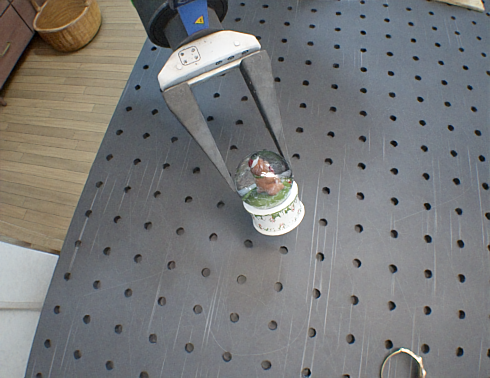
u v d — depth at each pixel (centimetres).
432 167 43.5
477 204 40.8
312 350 35.5
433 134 45.6
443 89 48.8
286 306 37.7
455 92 48.4
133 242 42.2
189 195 44.4
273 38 55.3
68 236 43.1
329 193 43.0
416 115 47.1
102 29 173.7
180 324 37.6
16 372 44.5
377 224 40.8
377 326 35.9
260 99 30.8
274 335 36.4
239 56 31.0
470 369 32.6
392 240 39.9
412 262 38.5
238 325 37.2
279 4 59.1
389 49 52.8
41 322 38.5
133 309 38.7
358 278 38.3
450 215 40.5
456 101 47.7
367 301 37.2
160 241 42.0
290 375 34.5
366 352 34.8
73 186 133.6
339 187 43.3
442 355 33.8
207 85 52.0
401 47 52.9
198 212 43.2
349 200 42.4
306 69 52.0
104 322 38.2
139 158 47.3
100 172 46.9
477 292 36.2
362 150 45.3
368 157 44.8
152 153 47.5
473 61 50.9
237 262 40.2
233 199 43.6
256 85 30.6
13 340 45.3
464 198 41.3
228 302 38.3
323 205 42.4
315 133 46.9
